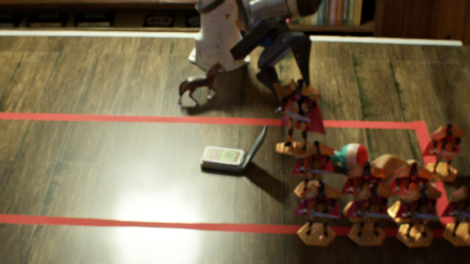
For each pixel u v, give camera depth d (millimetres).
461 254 2009
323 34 4380
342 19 4241
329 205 2046
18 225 2087
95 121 2481
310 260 1993
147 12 4223
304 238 2053
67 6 3982
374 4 4313
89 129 2446
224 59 2714
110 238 2052
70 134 2424
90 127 2454
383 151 2365
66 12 4224
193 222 2105
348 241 2049
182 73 2716
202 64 2739
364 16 4354
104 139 2404
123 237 2056
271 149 2369
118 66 2752
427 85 2670
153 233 2069
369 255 2007
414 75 2722
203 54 2727
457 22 4504
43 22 4074
